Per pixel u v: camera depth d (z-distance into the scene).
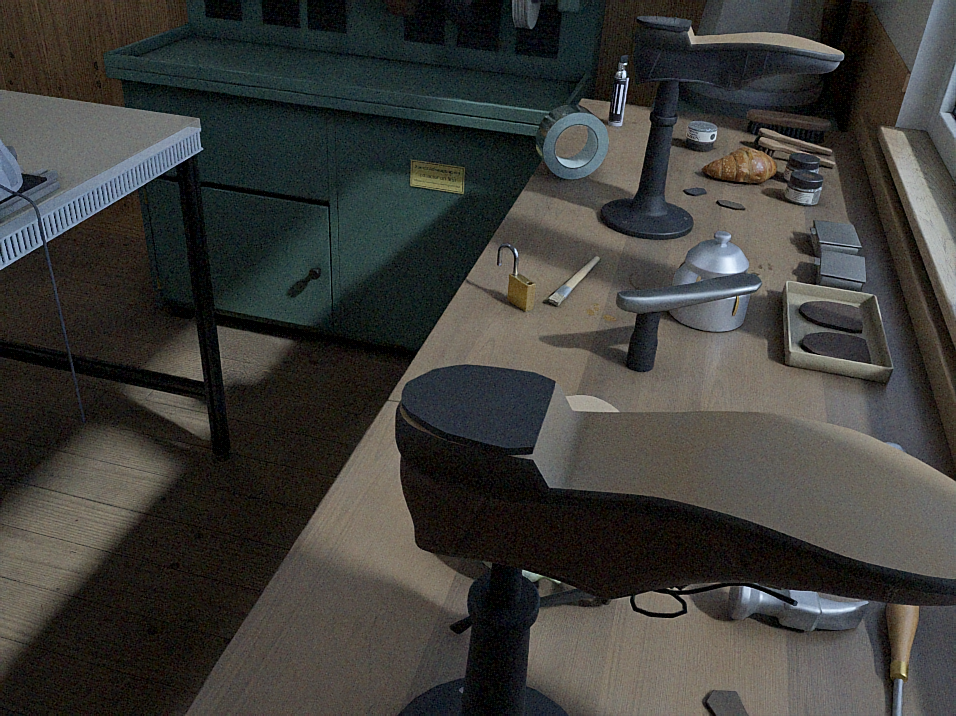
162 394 2.509
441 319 1.135
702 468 0.423
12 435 2.318
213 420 2.208
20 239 1.359
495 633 0.499
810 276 1.300
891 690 0.683
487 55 2.524
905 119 1.717
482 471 0.424
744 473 0.419
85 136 1.707
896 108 1.747
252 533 2.059
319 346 2.771
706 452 0.434
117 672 1.718
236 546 2.021
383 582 0.749
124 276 3.095
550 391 0.455
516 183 2.298
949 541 0.393
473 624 0.519
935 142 1.625
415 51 2.574
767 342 1.129
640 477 0.423
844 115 2.381
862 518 0.396
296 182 2.472
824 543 0.381
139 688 1.691
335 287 2.613
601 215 1.438
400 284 2.547
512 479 0.422
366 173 2.399
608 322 1.151
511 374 0.466
